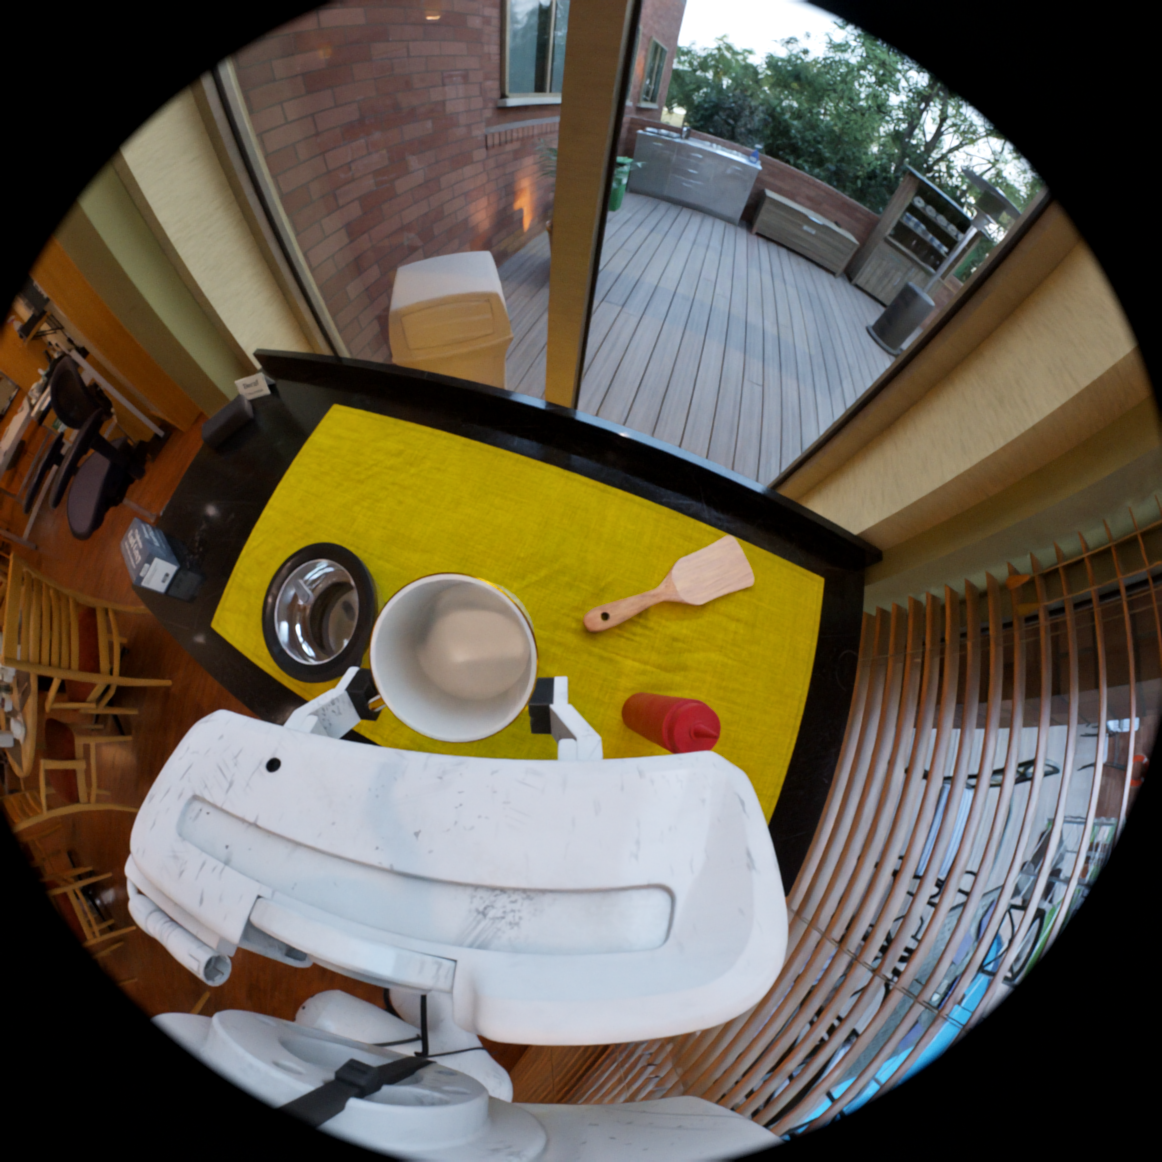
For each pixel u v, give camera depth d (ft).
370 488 1.621
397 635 0.451
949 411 1.001
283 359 1.757
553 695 0.419
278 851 0.183
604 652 1.476
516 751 1.328
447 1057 0.418
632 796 0.263
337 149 1.782
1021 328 0.477
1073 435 0.390
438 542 1.564
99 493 1.785
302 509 1.562
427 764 0.290
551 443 1.766
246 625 1.358
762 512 1.733
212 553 1.445
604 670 1.453
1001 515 0.824
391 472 1.655
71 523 1.729
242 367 2.094
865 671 1.814
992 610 0.938
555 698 0.414
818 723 1.430
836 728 1.424
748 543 1.679
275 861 0.174
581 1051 1.572
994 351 0.664
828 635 1.571
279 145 1.198
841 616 1.608
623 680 1.446
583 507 1.666
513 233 6.431
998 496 0.846
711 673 1.476
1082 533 0.473
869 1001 0.457
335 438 1.701
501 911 0.178
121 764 2.753
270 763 0.251
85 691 1.955
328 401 1.785
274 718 1.251
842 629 1.587
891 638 1.604
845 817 1.396
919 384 1.149
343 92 1.151
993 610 0.938
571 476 1.709
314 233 2.441
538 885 0.194
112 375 3.056
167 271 0.931
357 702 0.416
